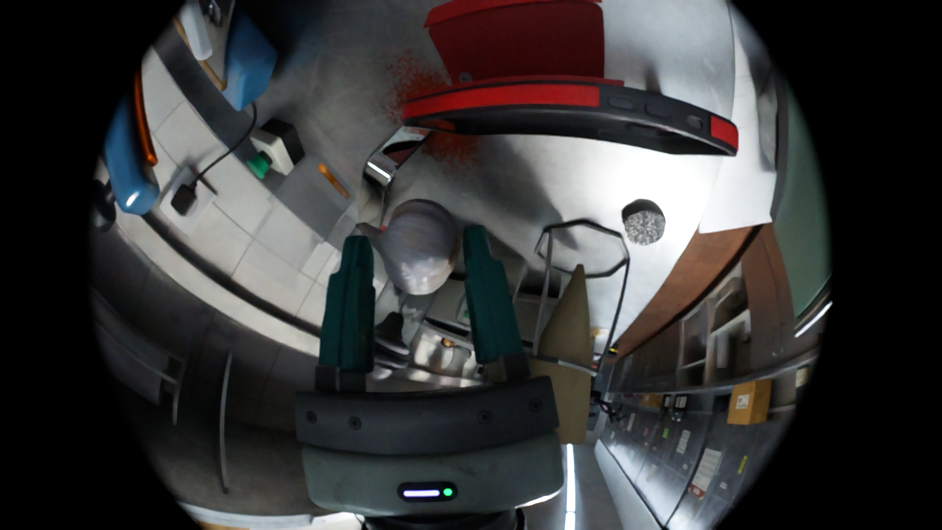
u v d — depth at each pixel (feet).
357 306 0.283
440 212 0.347
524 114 0.323
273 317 0.924
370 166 0.375
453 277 1.516
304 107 0.552
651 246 0.508
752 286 1.404
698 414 2.251
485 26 0.219
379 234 0.409
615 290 0.802
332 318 0.262
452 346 1.768
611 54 0.196
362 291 0.332
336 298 0.279
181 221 0.453
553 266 0.864
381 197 0.434
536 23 0.188
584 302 0.582
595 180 0.445
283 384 0.977
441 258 0.355
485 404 0.191
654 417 4.682
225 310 0.678
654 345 6.457
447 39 0.259
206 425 0.365
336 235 1.273
